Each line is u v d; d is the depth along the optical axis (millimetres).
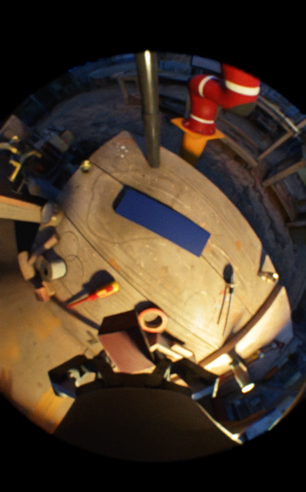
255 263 292
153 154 213
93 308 323
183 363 87
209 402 323
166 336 324
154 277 306
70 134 521
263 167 920
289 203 773
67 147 485
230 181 1011
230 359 291
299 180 830
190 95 143
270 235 1049
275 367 278
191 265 300
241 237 287
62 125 887
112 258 304
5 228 287
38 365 129
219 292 305
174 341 326
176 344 284
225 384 275
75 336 343
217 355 305
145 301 313
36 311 281
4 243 259
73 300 323
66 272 310
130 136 262
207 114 231
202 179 274
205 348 328
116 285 288
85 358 77
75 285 317
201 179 275
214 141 943
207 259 297
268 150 503
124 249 301
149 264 303
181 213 287
